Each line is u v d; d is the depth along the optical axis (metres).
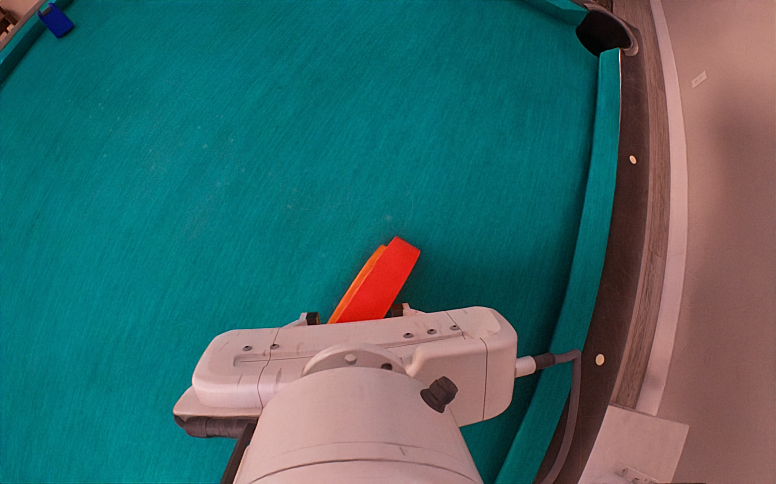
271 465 0.067
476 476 0.077
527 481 0.266
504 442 0.312
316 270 0.342
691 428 0.749
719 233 0.958
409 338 0.181
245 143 0.371
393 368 0.152
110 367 0.284
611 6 1.712
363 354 0.149
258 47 0.412
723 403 0.675
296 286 0.336
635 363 1.096
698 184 1.151
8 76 0.364
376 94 0.405
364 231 0.358
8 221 0.303
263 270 0.336
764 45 0.791
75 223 0.320
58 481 0.227
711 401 0.725
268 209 0.353
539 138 0.415
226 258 0.335
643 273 1.200
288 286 0.335
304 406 0.089
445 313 0.212
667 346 1.032
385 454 0.069
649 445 0.424
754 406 0.562
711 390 0.745
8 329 0.266
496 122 0.413
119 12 0.420
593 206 0.352
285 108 0.388
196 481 0.265
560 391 0.294
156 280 0.319
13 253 0.294
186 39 0.408
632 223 0.354
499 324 0.176
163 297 0.315
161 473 0.261
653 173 1.348
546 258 0.372
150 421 0.276
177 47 0.403
